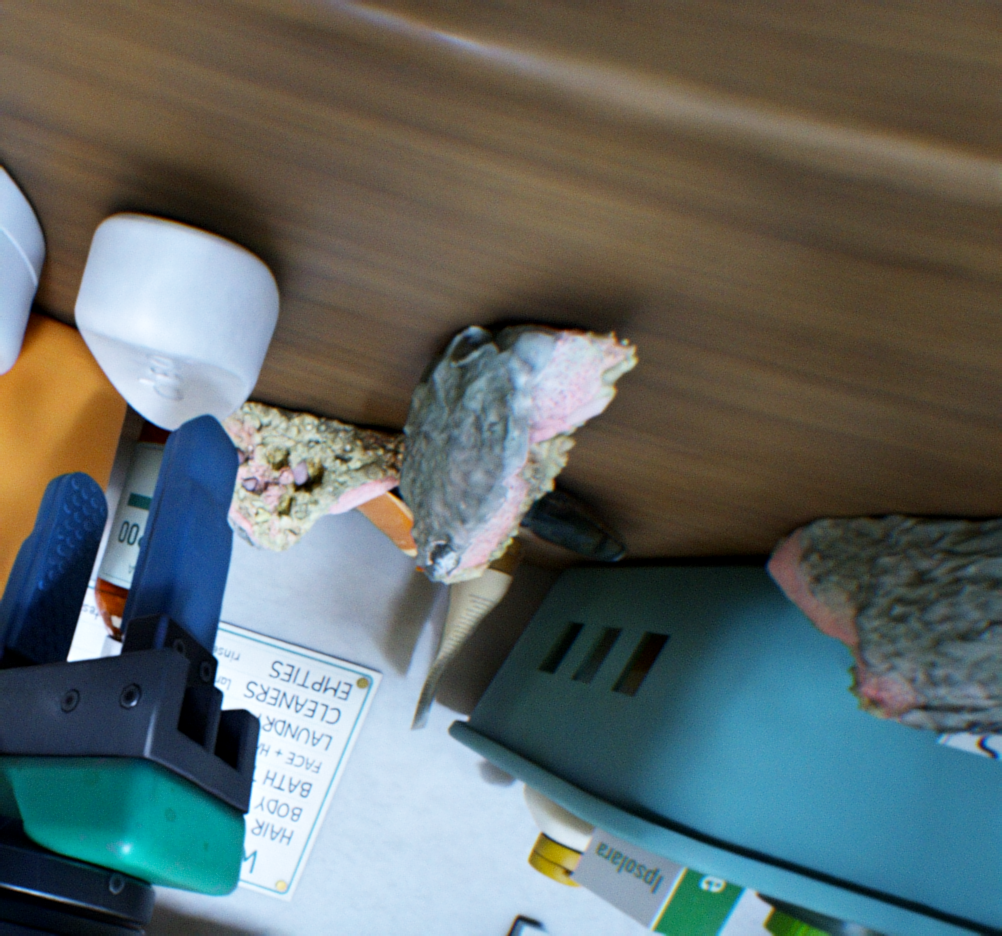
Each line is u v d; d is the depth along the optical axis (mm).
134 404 213
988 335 116
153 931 533
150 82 111
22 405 238
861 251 104
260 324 154
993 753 252
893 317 117
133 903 107
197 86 108
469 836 500
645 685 296
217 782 108
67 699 111
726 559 292
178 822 97
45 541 158
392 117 102
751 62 88
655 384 159
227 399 188
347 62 95
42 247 179
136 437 438
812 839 260
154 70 108
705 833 263
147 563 126
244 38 97
